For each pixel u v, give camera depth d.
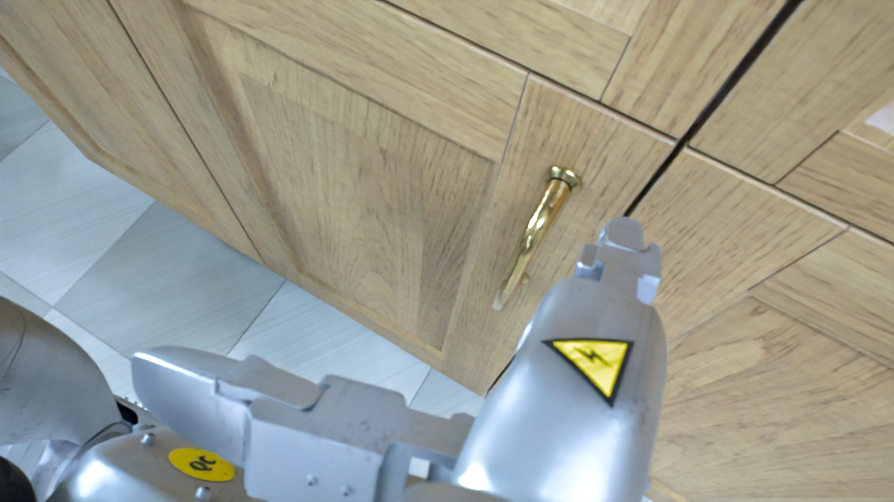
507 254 0.380
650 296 0.178
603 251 0.188
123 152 0.749
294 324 0.925
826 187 0.201
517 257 0.284
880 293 0.228
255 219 0.659
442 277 0.498
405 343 0.765
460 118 0.285
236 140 0.488
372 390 0.143
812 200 0.209
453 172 0.340
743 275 0.265
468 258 0.429
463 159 0.325
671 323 0.337
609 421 0.115
